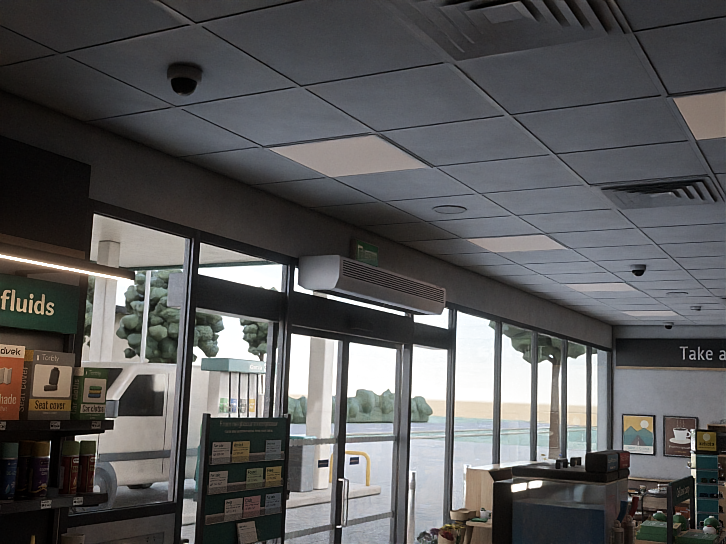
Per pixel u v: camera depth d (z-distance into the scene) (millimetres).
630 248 6264
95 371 3391
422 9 2529
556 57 2885
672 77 3017
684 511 10978
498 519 3369
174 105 3526
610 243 6105
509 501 3362
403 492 6400
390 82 3174
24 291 3395
